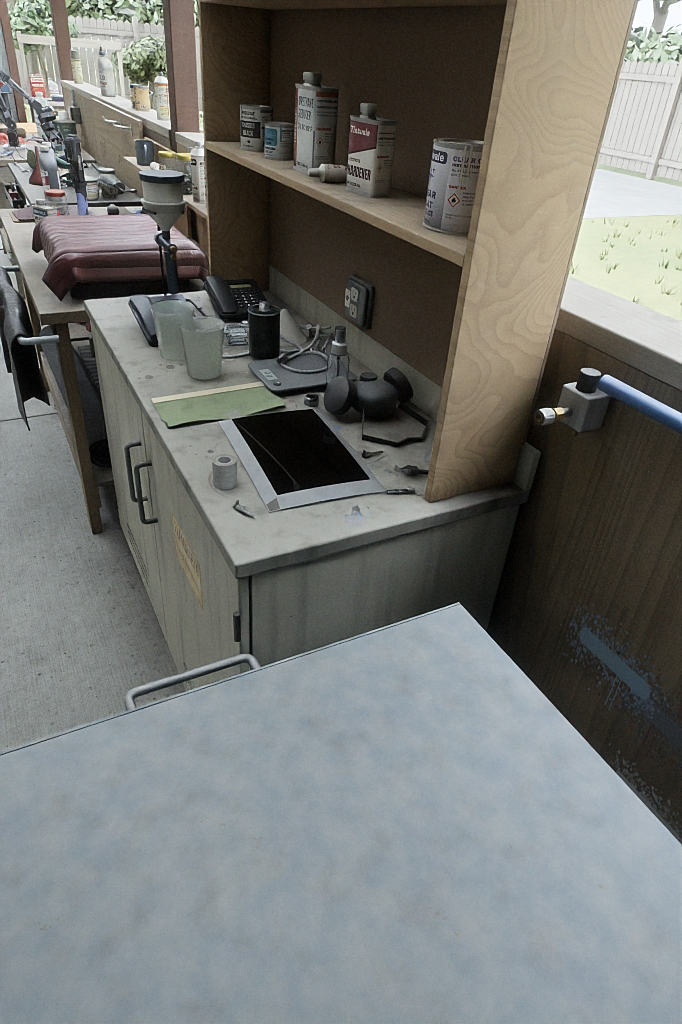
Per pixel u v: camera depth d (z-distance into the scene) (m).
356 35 1.393
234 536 1.050
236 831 0.670
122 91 8.954
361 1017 0.548
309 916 0.609
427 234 1.035
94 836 0.655
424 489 1.204
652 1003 0.570
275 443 1.263
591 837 0.691
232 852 0.652
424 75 1.226
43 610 2.130
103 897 0.610
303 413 1.382
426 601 1.283
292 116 1.725
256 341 1.602
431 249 1.009
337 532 1.078
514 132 0.857
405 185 1.350
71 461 2.876
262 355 1.619
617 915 0.628
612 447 1.070
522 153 0.879
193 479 1.178
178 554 1.442
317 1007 0.551
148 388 1.469
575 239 0.999
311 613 1.146
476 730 0.791
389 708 0.809
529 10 0.781
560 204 0.952
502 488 1.225
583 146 0.917
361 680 0.842
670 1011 0.567
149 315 1.679
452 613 0.956
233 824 0.675
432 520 1.146
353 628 1.223
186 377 1.530
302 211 1.788
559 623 1.273
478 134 1.133
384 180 1.256
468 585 1.319
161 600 1.831
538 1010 0.560
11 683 1.886
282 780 0.720
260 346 1.606
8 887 0.611
